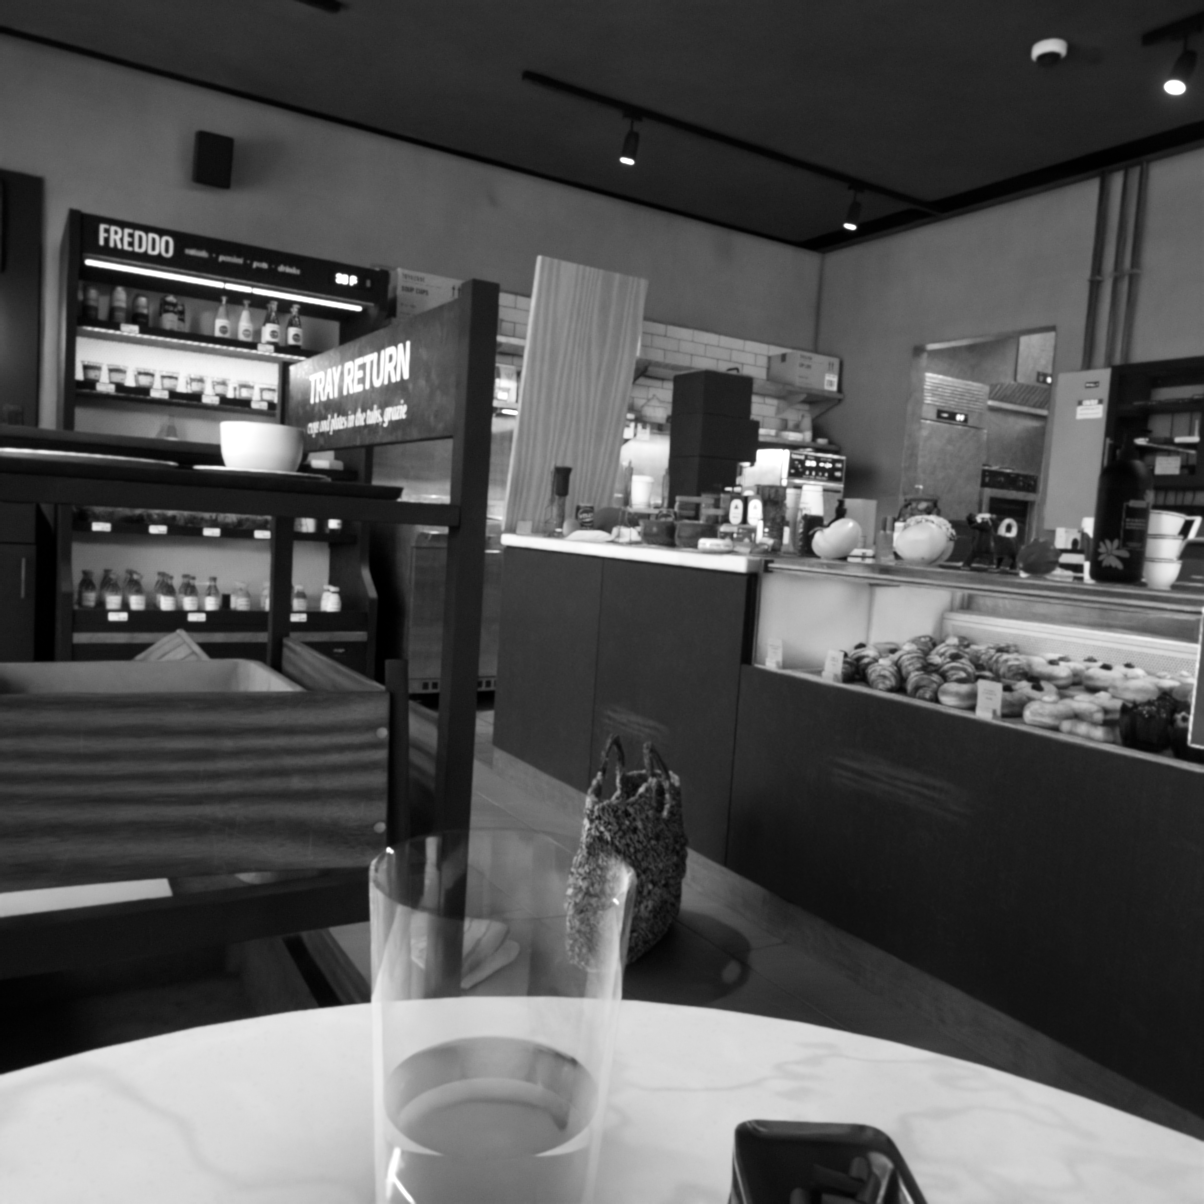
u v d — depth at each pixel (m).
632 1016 0.384
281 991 1.376
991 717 1.855
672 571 2.663
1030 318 5.202
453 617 0.983
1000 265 5.363
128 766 0.783
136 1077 0.323
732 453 3.710
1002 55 3.748
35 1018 1.428
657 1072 0.346
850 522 2.253
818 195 5.409
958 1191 0.292
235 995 1.532
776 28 3.655
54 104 4.219
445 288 4.899
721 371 3.646
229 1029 0.356
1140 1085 1.567
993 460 7.594
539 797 3.299
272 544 1.632
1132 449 1.666
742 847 2.398
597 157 5.057
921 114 4.307
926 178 5.056
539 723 3.298
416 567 4.461
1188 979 1.502
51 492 0.789
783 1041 0.373
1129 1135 0.326
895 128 4.470
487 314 0.967
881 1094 0.341
